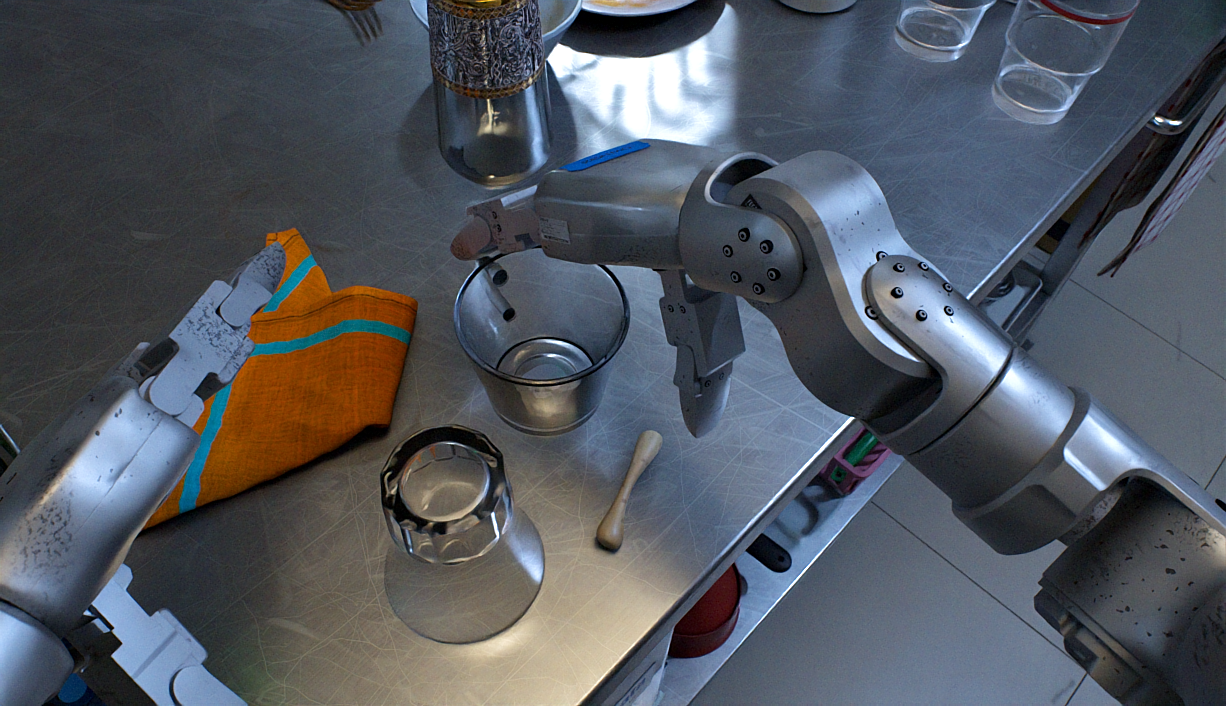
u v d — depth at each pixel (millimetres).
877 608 1295
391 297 534
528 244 445
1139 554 316
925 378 327
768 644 1262
